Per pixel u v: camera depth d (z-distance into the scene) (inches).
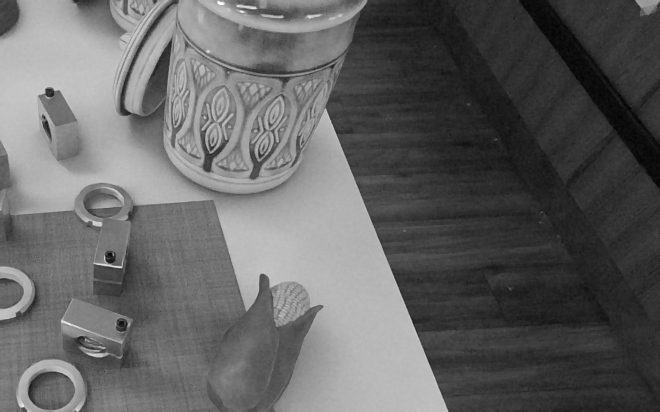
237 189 24.71
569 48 65.11
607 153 62.13
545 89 69.36
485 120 78.67
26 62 29.57
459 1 82.73
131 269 23.25
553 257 67.37
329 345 21.81
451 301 64.06
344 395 20.82
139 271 23.21
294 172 25.41
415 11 90.72
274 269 23.49
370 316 22.48
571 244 67.32
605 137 62.24
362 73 83.02
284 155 23.55
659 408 58.25
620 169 60.82
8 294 22.55
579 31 64.51
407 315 22.57
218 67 20.66
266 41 19.33
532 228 69.46
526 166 73.01
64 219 24.45
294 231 24.48
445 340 61.60
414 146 75.92
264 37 19.24
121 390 20.65
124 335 19.68
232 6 18.96
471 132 77.45
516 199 71.70
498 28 75.95
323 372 21.25
